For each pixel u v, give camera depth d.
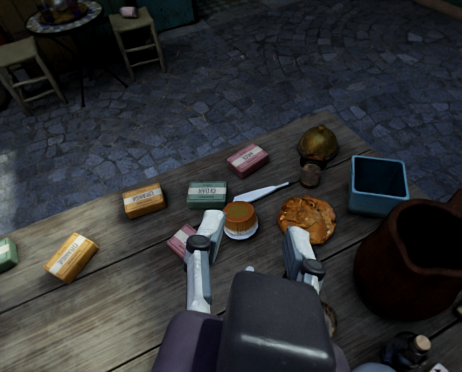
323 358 0.059
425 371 0.416
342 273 0.509
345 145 0.693
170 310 0.494
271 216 0.590
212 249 0.152
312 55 2.390
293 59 2.376
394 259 0.355
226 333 0.063
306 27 2.688
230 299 0.073
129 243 0.578
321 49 2.436
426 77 2.098
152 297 0.509
